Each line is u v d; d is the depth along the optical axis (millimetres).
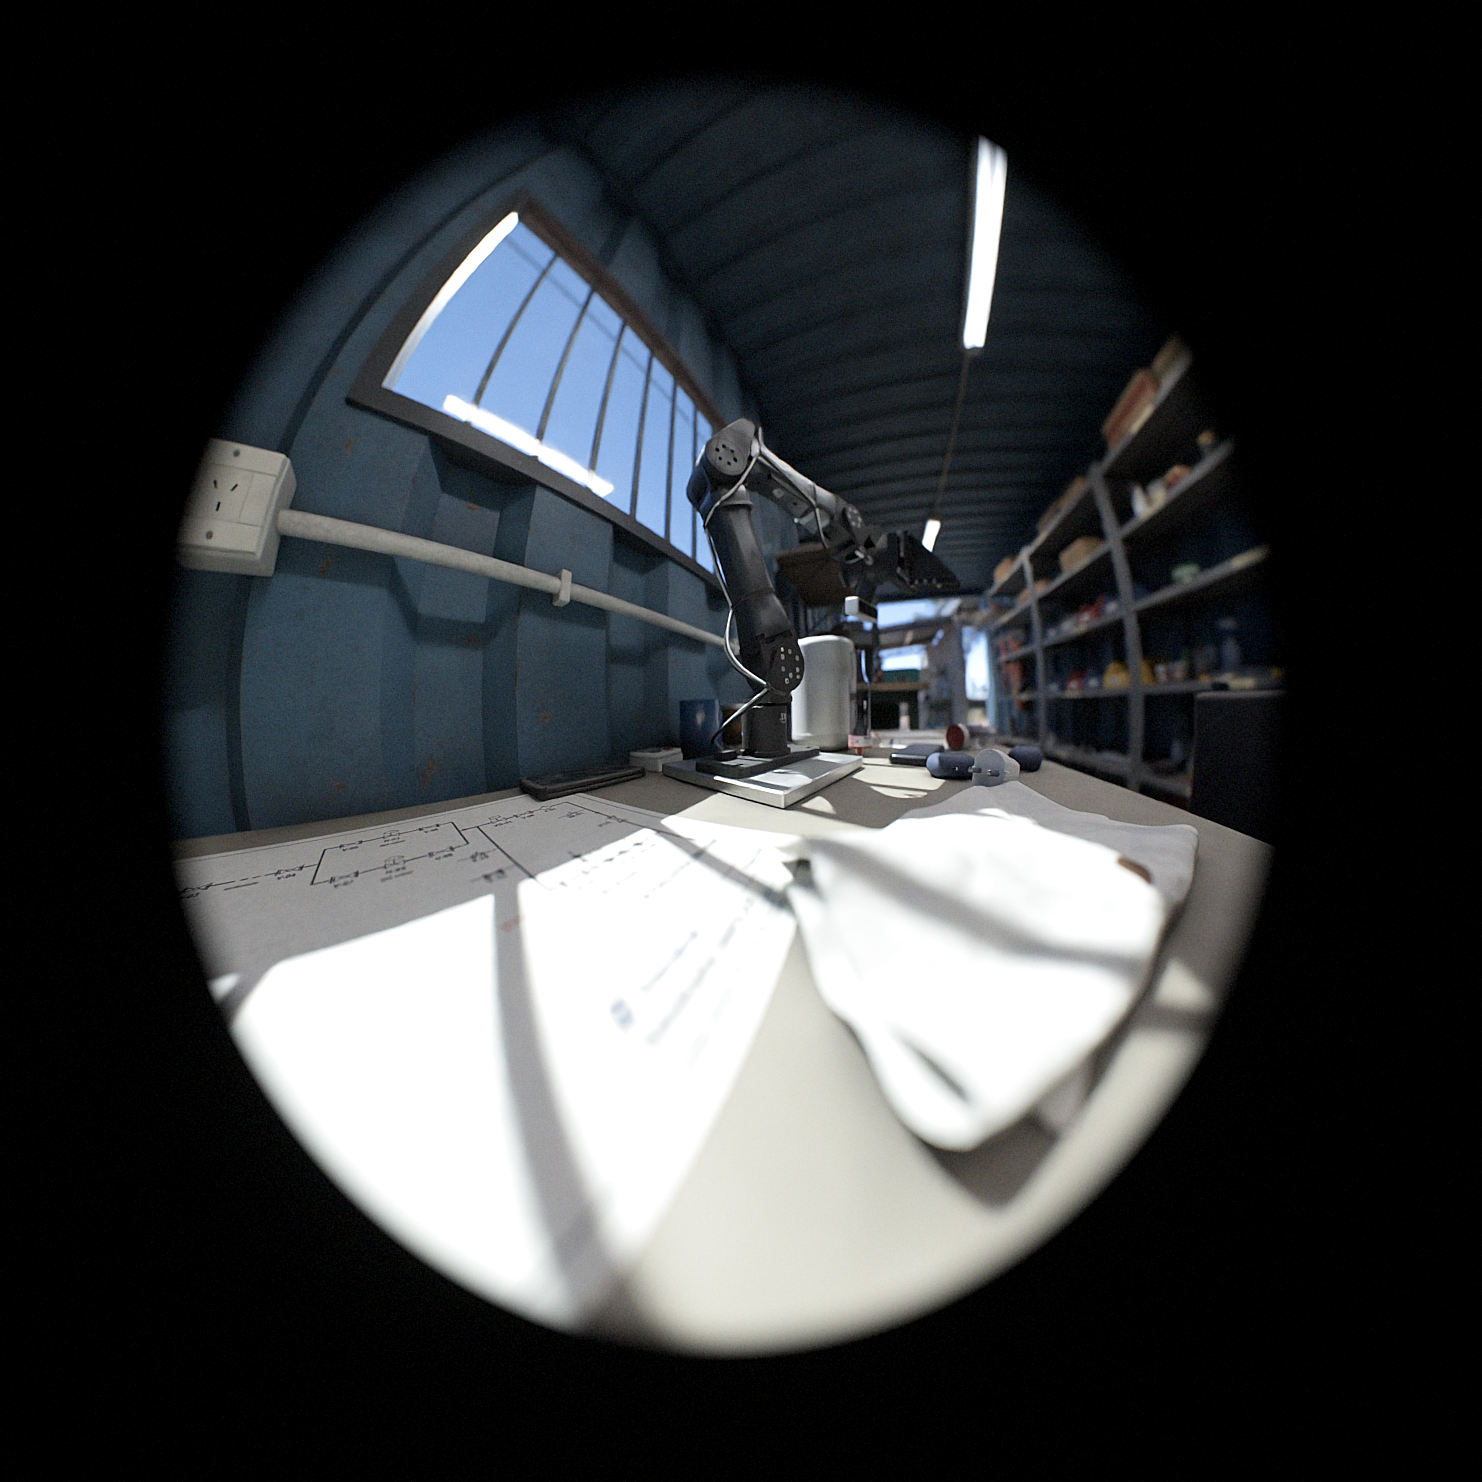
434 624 225
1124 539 508
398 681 183
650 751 409
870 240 345
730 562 342
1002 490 1387
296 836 68
